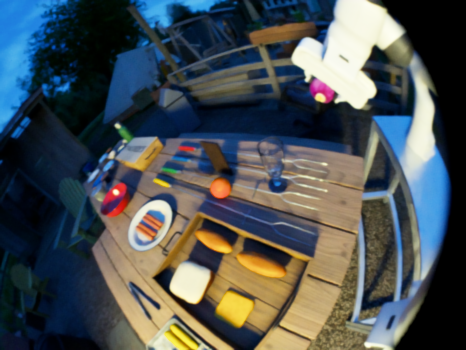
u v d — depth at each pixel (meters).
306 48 0.200
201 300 0.412
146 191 0.938
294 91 1.137
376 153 0.804
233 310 0.345
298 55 0.236
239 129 2.117
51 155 4.366
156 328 0.660
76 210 2.230
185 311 0.378
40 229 5.163
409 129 0.167
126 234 0.794
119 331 1.104
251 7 3.296
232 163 0.728
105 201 0.997
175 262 0.547
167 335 0.572
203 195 0.692
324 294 0.247
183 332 0.565
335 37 0.117
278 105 1.888
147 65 6.086
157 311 0.733
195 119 2.644
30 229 4.024
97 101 39.859
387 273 0.346
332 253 0.297
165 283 0.508
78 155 5.033
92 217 2.150
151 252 0.640
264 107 2.135
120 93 6.750
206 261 0.492
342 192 0.367
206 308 0.388
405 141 0.204
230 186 0.594
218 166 0.687
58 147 4.484
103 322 1.246
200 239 0.516
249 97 2.125
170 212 0.702
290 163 0.549
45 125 4.007
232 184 0.623
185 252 0.564
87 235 1.770
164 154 1.103
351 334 0.292
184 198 0.741
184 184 0.801
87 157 5.273
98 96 39.195
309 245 0.338
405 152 0.200
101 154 5.451
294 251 0.337
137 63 6.389
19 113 2.438
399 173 0.225
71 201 2.171
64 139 4.573
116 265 1.117
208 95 2.686
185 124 2.625
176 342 0.532
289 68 2.559
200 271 0.429
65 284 1.996
